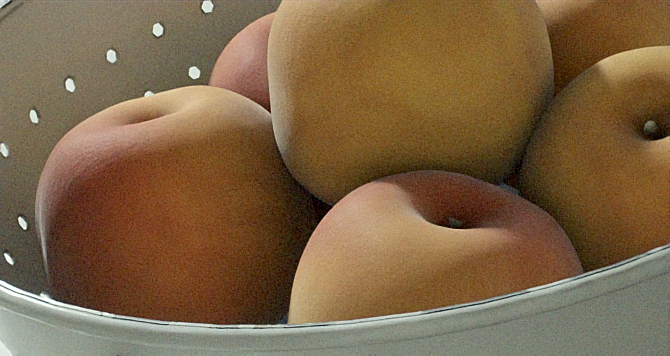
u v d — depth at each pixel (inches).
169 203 15.14
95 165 15.34
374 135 14.88
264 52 17.81
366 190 14.38
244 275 15.41
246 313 15.57
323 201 15.99
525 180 15.21
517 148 15.28
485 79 14.78
